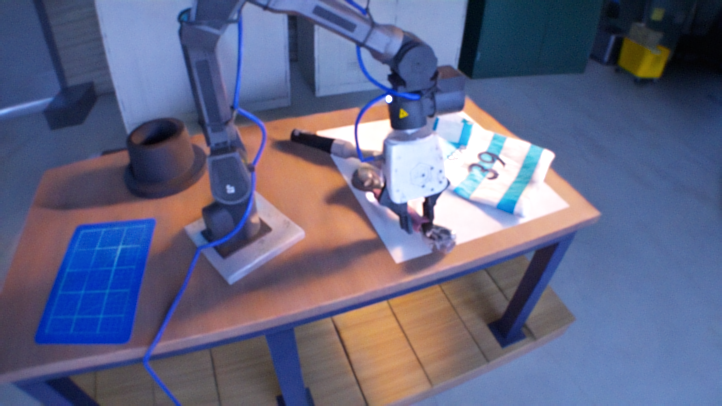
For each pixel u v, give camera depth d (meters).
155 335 0.518
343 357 1.029
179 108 2.080
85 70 2.333
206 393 0.918
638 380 1.048
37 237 0.641
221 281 0.604
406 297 1.190
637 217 1.672
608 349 1.147
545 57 2.852
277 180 0.805
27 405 0.892
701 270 1.407
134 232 0.669
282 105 2.307
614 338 1.178
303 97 2.418
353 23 0.477
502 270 1.280
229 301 0.576
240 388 0.939
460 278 1.252
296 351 0.682
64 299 0.541
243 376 0.966
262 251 0.635
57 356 0.465
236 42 1.972
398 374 0.995
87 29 2.163
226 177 0.547
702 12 4.022
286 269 0.630
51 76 2.354
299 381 0.764
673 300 1.290
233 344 1.037
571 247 1.514
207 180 0.797
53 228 0.663
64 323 0.507
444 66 0.600
